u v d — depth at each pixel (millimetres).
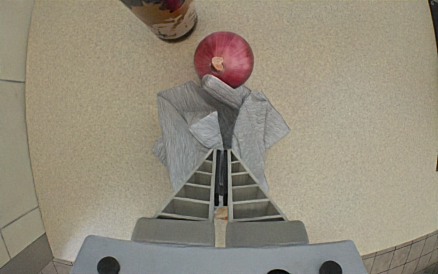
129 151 272
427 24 262
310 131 275
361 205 289
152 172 275
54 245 285
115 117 267
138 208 280
